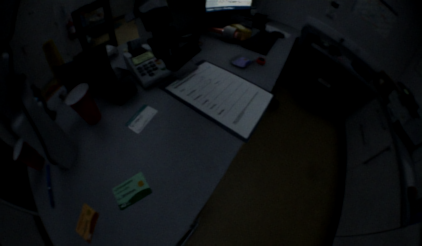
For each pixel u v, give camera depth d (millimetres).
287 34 1023
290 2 1133
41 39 764
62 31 1141
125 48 536
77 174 219
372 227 362
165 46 304
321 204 898
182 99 393
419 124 301
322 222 800
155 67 413
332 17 955
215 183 275
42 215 106
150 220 210
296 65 864
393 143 504
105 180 234
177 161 292
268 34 841
